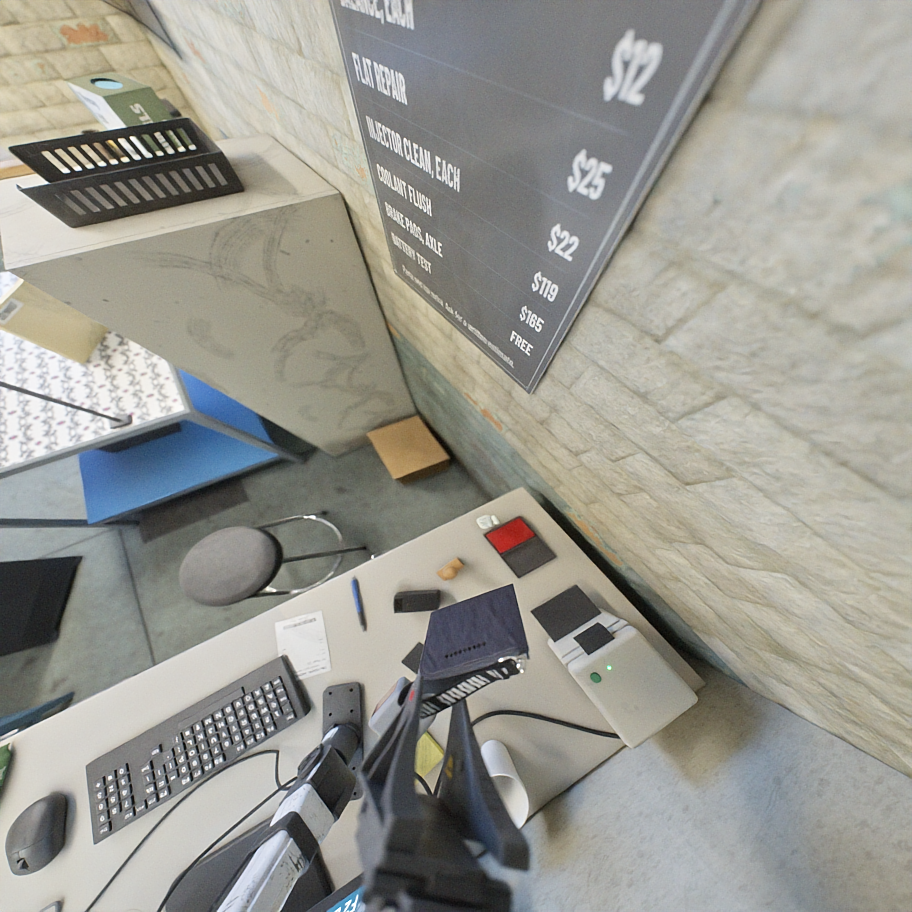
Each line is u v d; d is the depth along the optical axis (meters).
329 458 1.699
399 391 1.352
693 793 0.392
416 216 0.401
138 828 0.452
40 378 0.972
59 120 1.261
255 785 0.472
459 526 0.656
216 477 1.413
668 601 0.535
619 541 0.551
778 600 0.311
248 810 0.460
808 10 0.110
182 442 1.500
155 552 1.470
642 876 0.341
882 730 0.308
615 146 0.177
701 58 0.132
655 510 0.391
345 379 1.091
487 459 0.993
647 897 0.324
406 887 0.134
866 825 0.300
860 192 0.125
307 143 0.560
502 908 0.139
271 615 0.580
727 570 0.351
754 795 0.362
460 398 0.800
